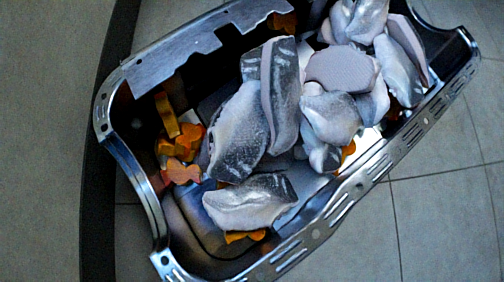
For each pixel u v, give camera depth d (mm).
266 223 314
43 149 240
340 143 293
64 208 271
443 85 275
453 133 456
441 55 357
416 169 431
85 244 300
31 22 208
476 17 585
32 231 207
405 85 309
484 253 377
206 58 390
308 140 298
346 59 325
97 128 245
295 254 212
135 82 259
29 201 209
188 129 366
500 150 447
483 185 421
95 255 321
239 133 279
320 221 221
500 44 558
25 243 193
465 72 279
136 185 275
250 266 210
